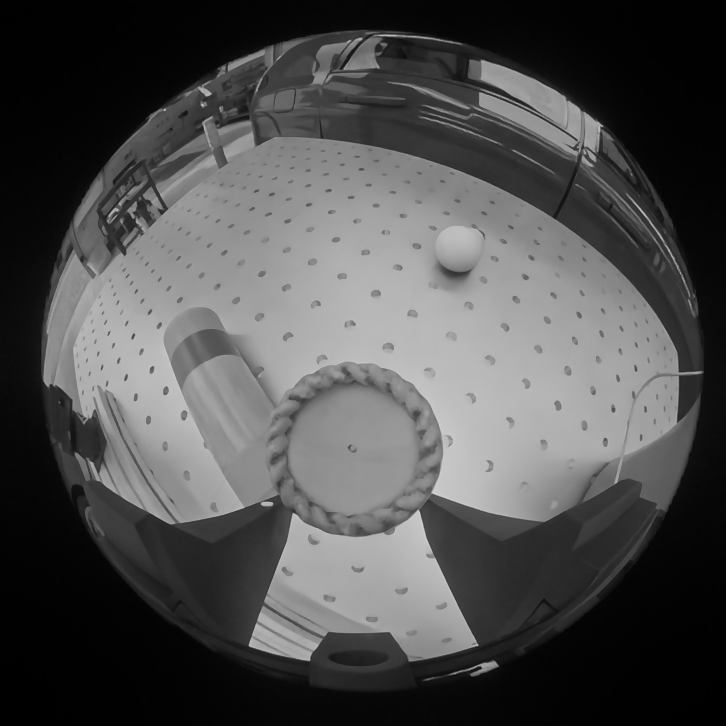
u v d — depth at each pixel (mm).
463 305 298
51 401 66
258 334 290
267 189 415
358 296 305
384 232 355
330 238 346
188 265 348
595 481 199
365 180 408
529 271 321
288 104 593
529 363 269
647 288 407
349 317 295
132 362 282
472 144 495
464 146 514
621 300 308
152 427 246
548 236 356
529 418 245
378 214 365
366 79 438
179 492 218
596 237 465
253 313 301
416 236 344
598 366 264
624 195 289
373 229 351
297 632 133
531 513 206
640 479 111
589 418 239
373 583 188
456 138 503
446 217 362
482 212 375
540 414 246
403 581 188
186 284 329
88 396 259
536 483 218
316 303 311
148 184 1001
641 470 118
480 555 51
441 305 299
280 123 697
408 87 422
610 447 222
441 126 492
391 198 382
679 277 224
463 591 53
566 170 387
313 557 200
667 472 62
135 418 250
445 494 222
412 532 209
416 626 162
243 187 431
